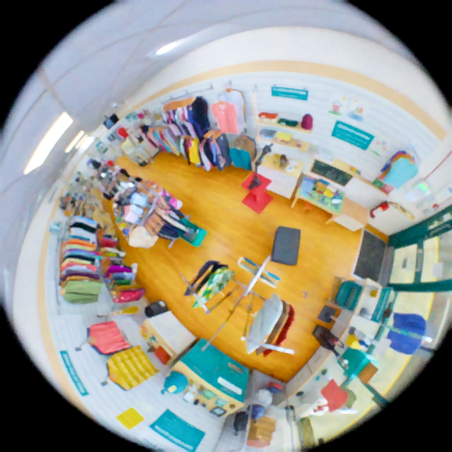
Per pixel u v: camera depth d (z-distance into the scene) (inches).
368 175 47.07
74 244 49.46
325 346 38.93
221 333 68.73
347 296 52.44
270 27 15.04
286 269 78.28
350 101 26.95
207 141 88.31
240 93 51.72
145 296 91.65
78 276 36.79
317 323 56.86
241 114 63.86
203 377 33.89
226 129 72.89
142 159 175.06
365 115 26.68
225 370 43.89
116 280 65.43
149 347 47.42
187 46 24.95
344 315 48.24
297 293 69.71
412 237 33.79
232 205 108.95
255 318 46.23
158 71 53.10
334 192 68.21
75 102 10.98
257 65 34.89
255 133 78.00
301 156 72.22
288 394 28.66
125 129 179.70
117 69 13.77
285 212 95.06
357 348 28.71
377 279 53.00
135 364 27.54
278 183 88.16
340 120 37.63
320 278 69.29
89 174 226.90
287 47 21.56
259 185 81.97
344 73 18.63
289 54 24.26
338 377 23.69
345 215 68.09
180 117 71.72
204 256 96.02
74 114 16.09
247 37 22.73
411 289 21.44
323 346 37.72
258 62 33.21
